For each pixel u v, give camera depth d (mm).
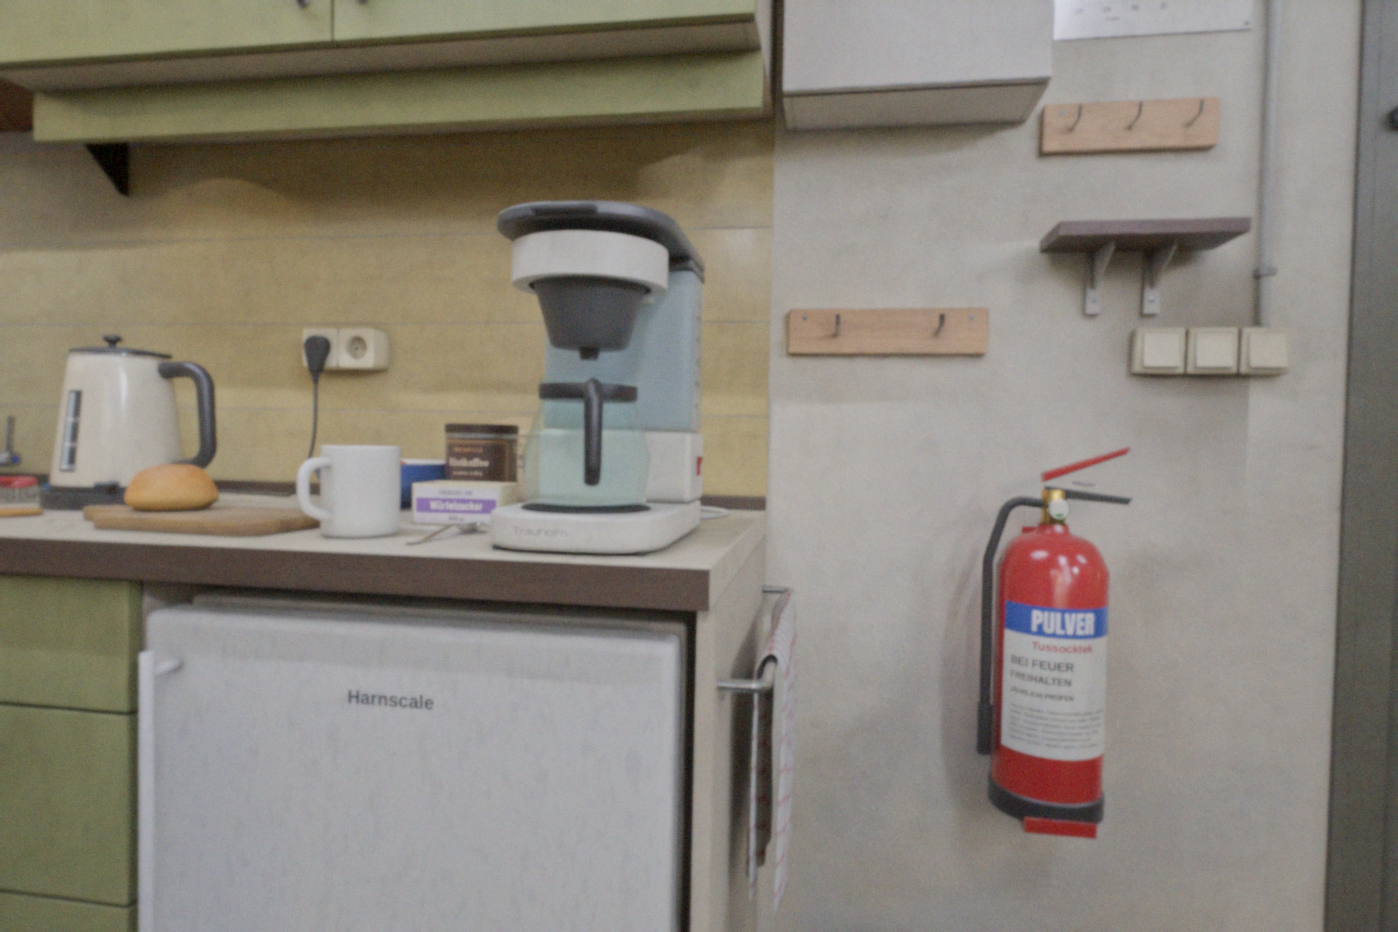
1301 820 1167
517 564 719
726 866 862
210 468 1437
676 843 758
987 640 1124
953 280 1230
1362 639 1139
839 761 1274
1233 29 1157
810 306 1266
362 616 804
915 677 1252
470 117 1104
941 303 1234
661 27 992
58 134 1211
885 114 1188
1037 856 1228
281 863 789
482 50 1058
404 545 792
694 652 834
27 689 835
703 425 1290
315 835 782
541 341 1331
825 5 1105
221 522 828
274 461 1416
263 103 1154
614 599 705
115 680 817
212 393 1131
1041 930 1230
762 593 1247
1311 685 1161
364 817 773
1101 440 1200
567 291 763
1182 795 1193
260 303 1414
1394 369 1125
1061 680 1055
